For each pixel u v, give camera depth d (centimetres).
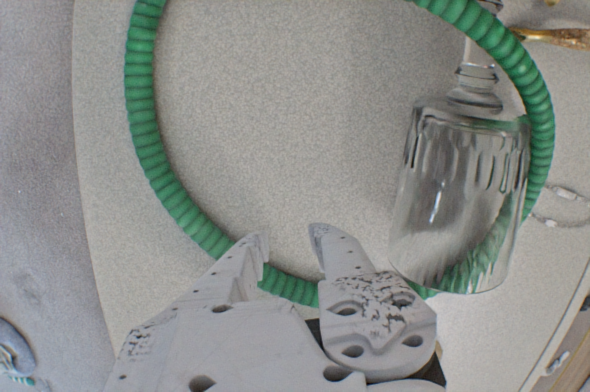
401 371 5.6
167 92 21.0
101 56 20.0
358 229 24.5
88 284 138.5
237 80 20.8
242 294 11.3
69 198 123.8
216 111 21.5
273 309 7.2
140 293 26.6
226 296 10.0
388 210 24.0
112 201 23.7
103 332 148.8
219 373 5.7
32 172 119.7
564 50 19.5
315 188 23.4
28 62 103.9
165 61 20.3
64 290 140.2
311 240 13.9
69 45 102.9
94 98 21.0
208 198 23.6
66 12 98.3
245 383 5.5
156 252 25.2
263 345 6.2
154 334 7.9
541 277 26.4
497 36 13.9
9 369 143.1
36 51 102.7
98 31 19.4
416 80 20.8
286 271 25.7
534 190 19.9
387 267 25.6
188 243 24.9
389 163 22.7
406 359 5.6
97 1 18.7
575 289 27.5
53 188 122.2
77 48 19.7
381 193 23.5
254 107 21.4
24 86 107.2
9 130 113.1
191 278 26.0
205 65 20.5
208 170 22.9
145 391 6.0
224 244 23.3
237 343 6.3
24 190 122.4
